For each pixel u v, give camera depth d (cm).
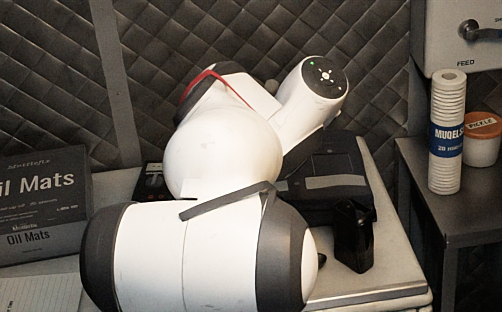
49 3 161.0
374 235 155.8
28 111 172.8
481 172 174.3
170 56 170.2
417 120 185.8
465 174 174.1
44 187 161.6
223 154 79.1
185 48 169.7
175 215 75.5
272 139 87.8
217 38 169.4
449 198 168.0
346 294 140.4
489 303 219.7
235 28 168.7
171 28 166.9
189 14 165.8
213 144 79.2
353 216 147.3
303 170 162.5
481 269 212.8
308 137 112.8
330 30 171.5
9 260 156.3
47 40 165.0
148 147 181.1
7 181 164.3
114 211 77.4
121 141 179.2
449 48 163.5
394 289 140.7
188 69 172.3
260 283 72.4
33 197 159.1
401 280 145.3
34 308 146.0
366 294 140.4
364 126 185.1
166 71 171.9
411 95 182.1
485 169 175.0
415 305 142.5
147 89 173.6
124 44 167.5
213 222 74.5
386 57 176.5
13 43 164.5
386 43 174.8
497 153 175.2
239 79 112.3
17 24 162.5
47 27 163.6
